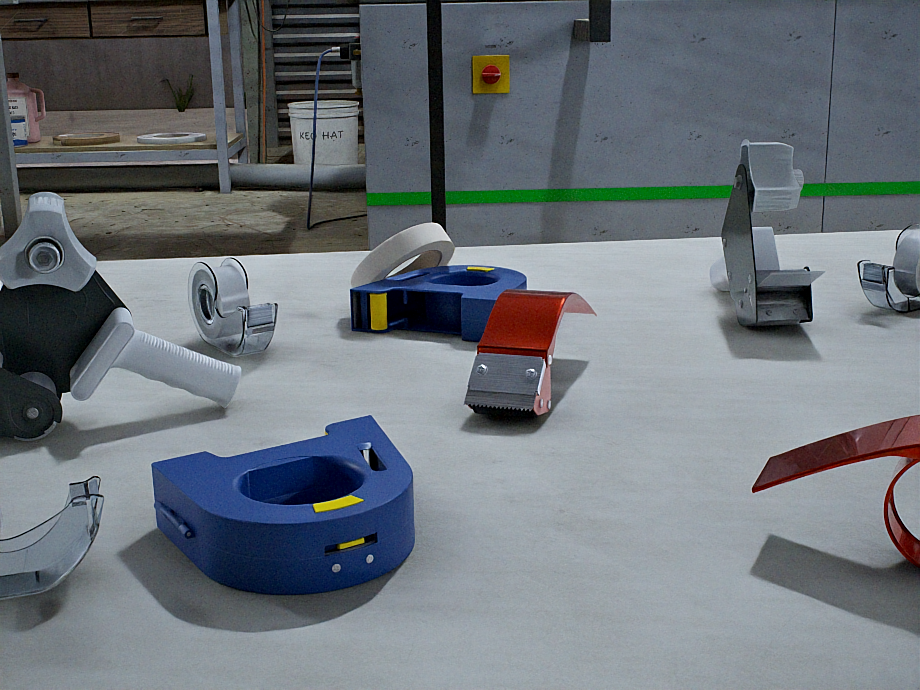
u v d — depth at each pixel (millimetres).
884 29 3271
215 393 957
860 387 994
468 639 612
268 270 1478
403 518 692
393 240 1207
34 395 899
